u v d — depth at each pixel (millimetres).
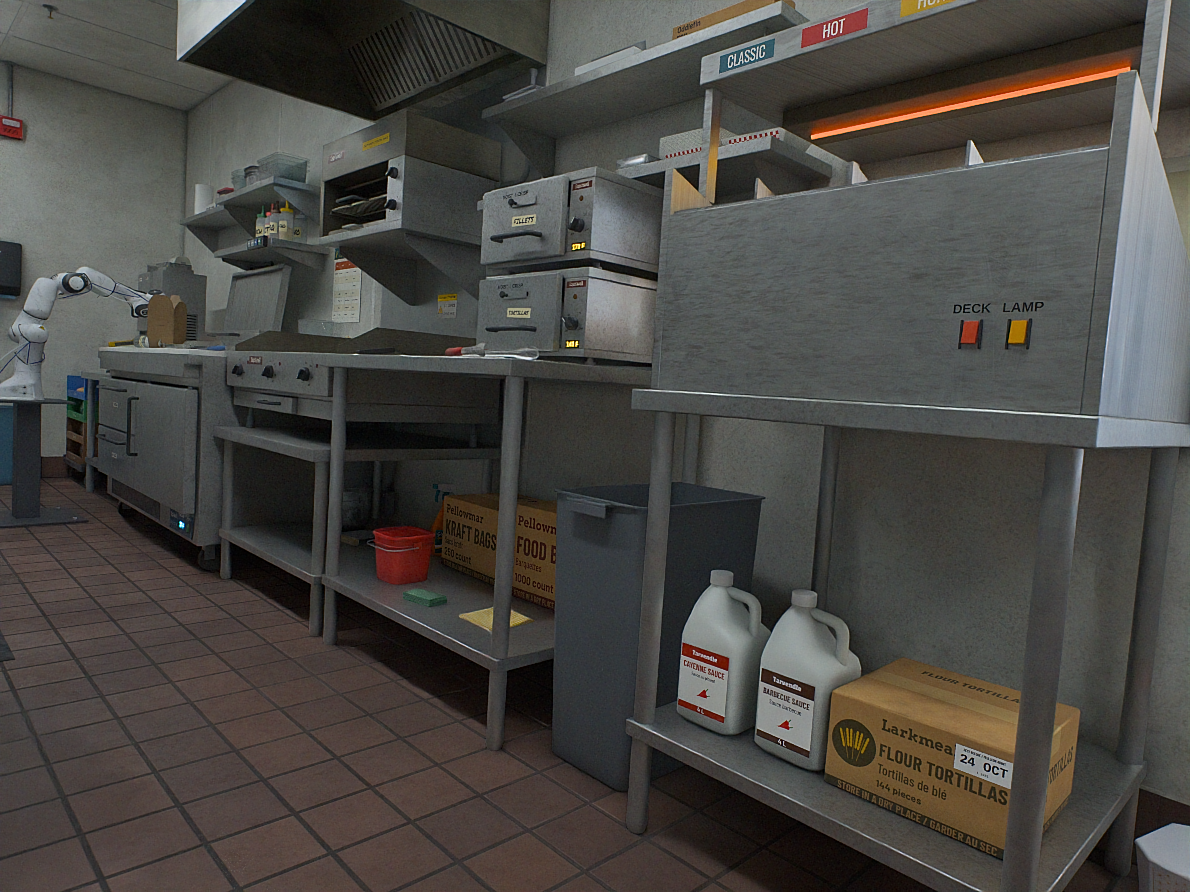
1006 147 1662
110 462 3895
